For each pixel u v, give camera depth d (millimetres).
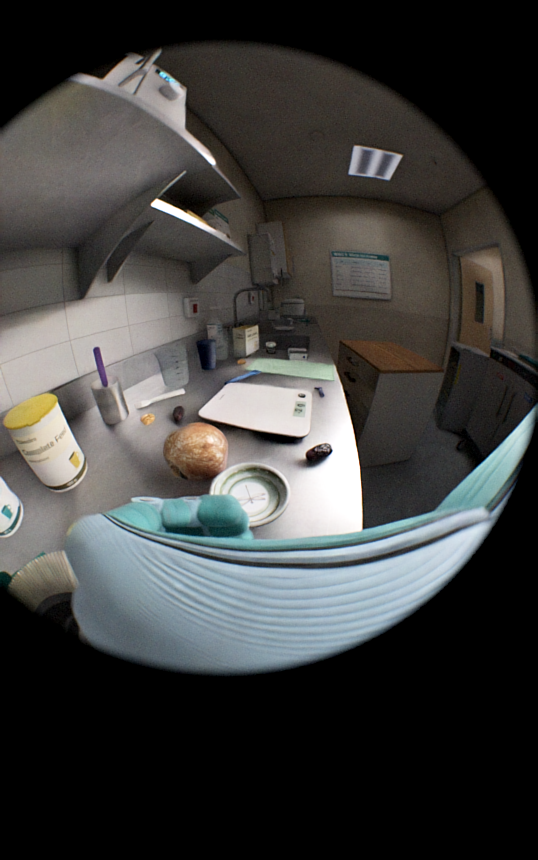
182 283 745
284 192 1710
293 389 423
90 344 413
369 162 653
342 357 1367
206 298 930
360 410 947
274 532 134
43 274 261
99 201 184
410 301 1515
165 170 158
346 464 204
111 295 455
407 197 848
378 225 1407
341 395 394
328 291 2068
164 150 116
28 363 256
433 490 419
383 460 869
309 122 454
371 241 1552
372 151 485
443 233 800
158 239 436
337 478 186
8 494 77
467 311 846
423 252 1162
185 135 99
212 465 212
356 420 985
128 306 517
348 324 2065
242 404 382
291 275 2001
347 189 1291
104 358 457
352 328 2052
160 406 425
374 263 1631
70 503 143
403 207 1060
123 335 513
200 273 777
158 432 328
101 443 284
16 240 148
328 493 168
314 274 2083
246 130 680
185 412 396
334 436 269
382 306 1760
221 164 909
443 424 824
